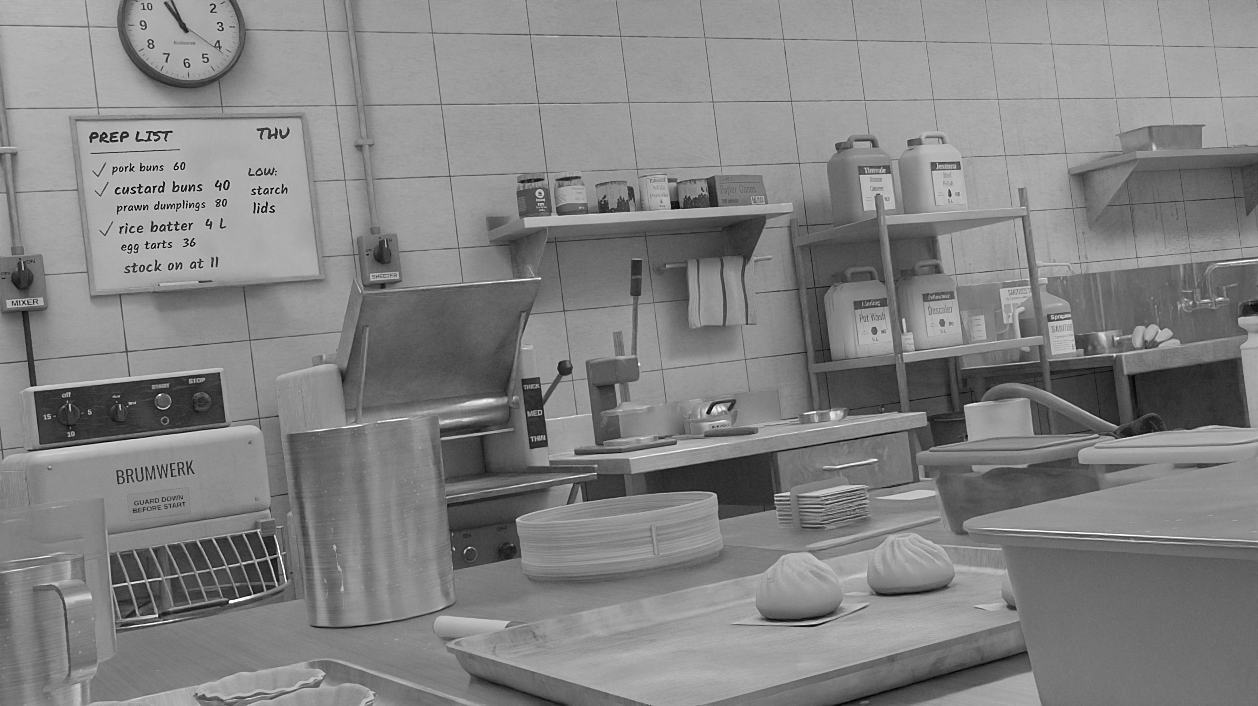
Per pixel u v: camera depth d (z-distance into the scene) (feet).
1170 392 15.357
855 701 2.344
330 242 11.862
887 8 15.132
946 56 15.503
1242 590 1.552
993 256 15.618
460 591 4.304
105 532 3.854
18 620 2.987
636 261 11.686
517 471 11.065
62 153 10.858
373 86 12.161
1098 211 16.217
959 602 3.048
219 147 11.432
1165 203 17.095
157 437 8.938
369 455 3.790
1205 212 17.448
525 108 12.875
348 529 3.830
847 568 3.537
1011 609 2.897
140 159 11.116
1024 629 1.872
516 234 12.292
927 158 13.991
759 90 14.203
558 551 4.199
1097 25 16.744
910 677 2.391
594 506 4.767
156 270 11.110
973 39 15.725
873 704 2.310
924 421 12.019
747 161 14.061
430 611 3.918
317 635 3.782
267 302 11.557
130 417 9.324
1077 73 16.510
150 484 8.839
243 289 11.468
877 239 14.548
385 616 3.847
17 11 10.777
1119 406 13.373
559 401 12.813
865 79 14.903
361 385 10.089
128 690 3.301
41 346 10.676
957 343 14.344
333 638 3.697
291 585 11.474
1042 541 1.750
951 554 3.480
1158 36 17.270
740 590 3.375
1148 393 15.618
